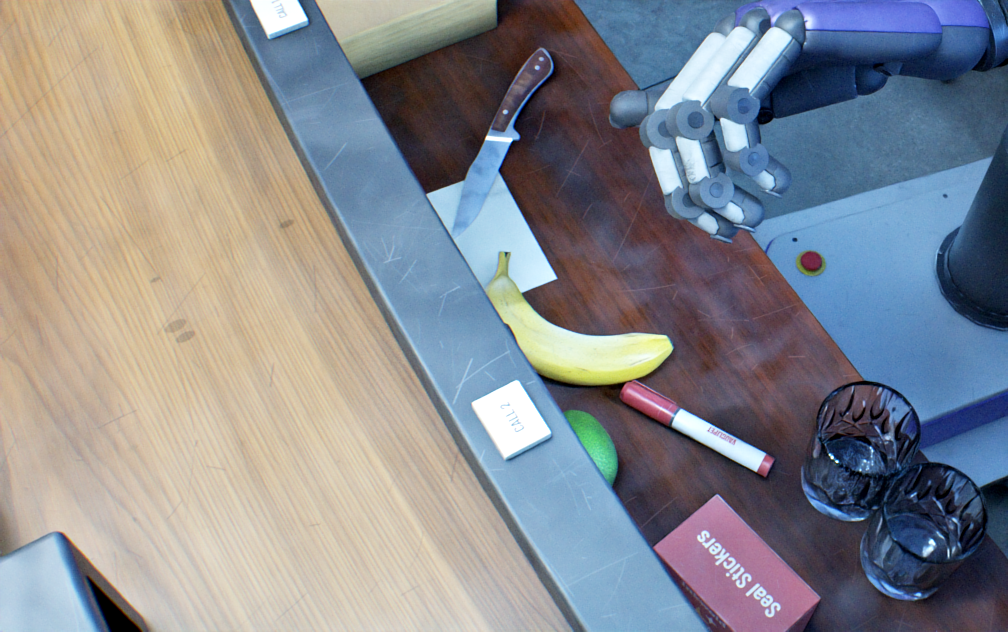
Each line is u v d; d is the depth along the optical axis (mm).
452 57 1139
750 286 1077
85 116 638
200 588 511
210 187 637
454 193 1050
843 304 1854
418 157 1062
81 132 631
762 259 1097
